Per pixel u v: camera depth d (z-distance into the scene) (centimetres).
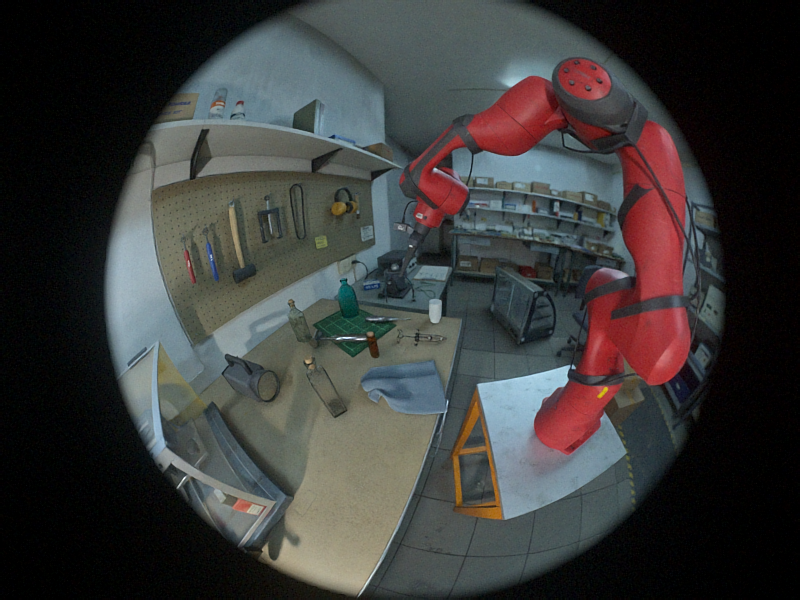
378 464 25.3
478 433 92.9
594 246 205.4
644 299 10.2
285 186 59.1
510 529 28.3
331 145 58.3
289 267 71.0
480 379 136.2
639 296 11.2
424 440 30.6
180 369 21.9
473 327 203.1
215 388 31.8
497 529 30.8
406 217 371.9
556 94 8.8
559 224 253.9
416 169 34.2
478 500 50.9
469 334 192.3
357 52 50.5
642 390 63.7
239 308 48.0
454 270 328.6
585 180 201.6
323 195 82.7
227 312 42.8
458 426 100.1
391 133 234.4
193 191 22.0
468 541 27.7
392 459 26.5
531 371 133.8
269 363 48.5
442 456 81.2
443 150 28.8
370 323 71.9
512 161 244.3
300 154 58.0
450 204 40.7
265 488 11.9
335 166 87.7
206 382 31.3
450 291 292.2
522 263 317.5
